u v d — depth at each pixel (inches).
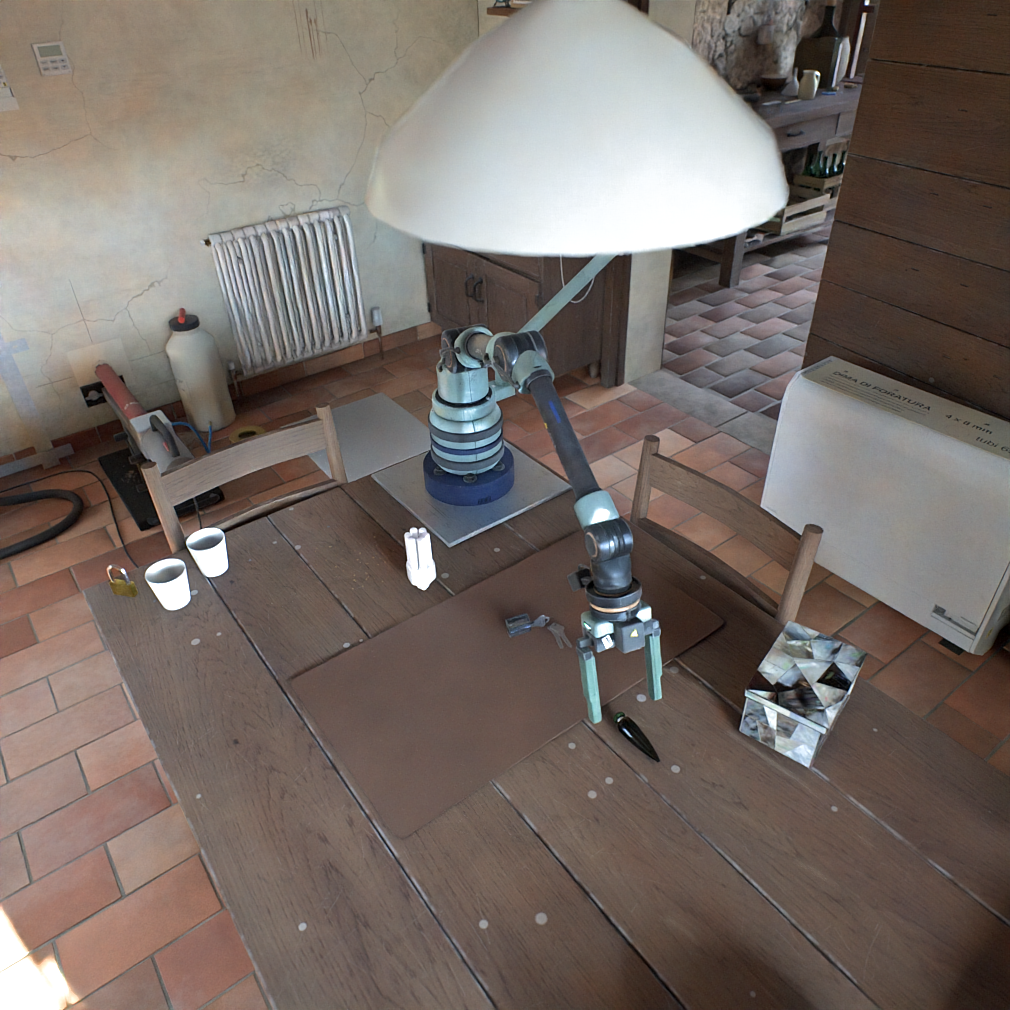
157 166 112.41
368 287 141.87
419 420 128.28
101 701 82.77
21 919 64.46
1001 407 78.05
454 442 55.20
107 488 115.16
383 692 44.02
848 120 167.86
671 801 38.14
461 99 18.79
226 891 35.23
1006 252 72.85
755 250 189.14
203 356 120.12
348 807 38.43
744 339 149.19
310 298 130.41
